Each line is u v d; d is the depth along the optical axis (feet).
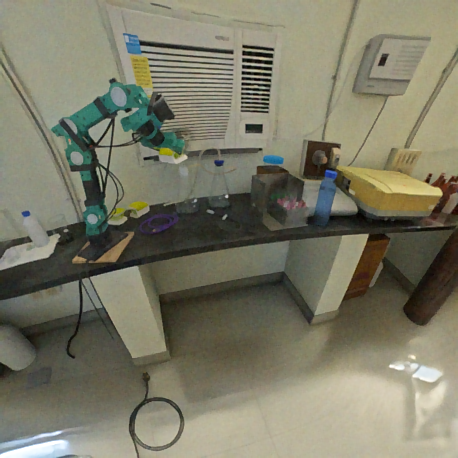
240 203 3.979
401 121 3.864
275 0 2.418
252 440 3.807
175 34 2.154
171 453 3.613
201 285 5.826
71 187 3.177
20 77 2.290
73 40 2.217
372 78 3.042
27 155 2.727
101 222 2.652
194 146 3.125
